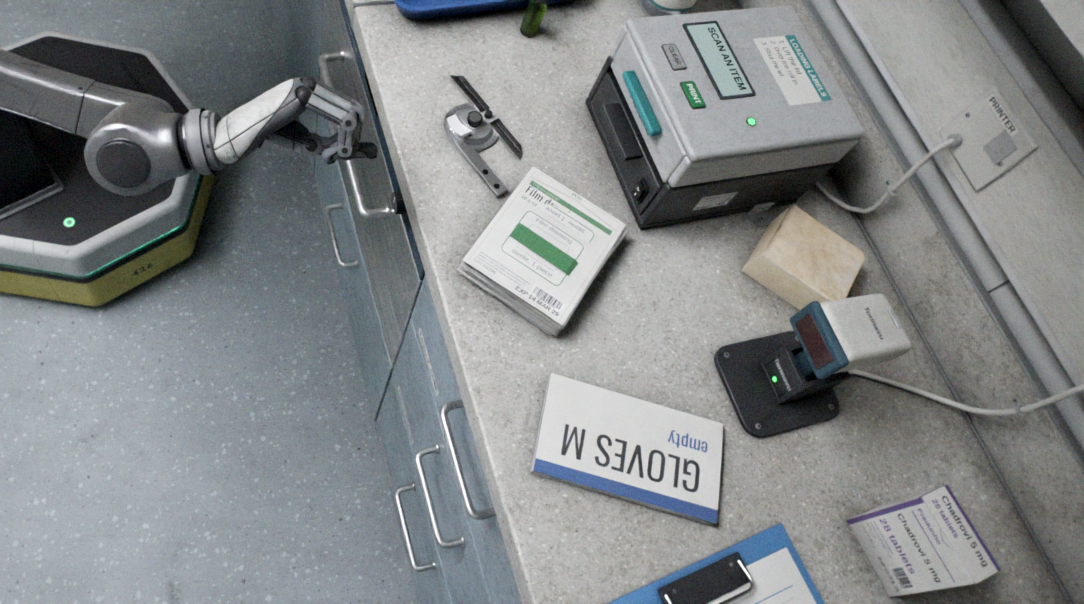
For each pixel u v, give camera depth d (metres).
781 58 0.948
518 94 1.054
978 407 0.941
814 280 0.950
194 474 1.620
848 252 0.979
